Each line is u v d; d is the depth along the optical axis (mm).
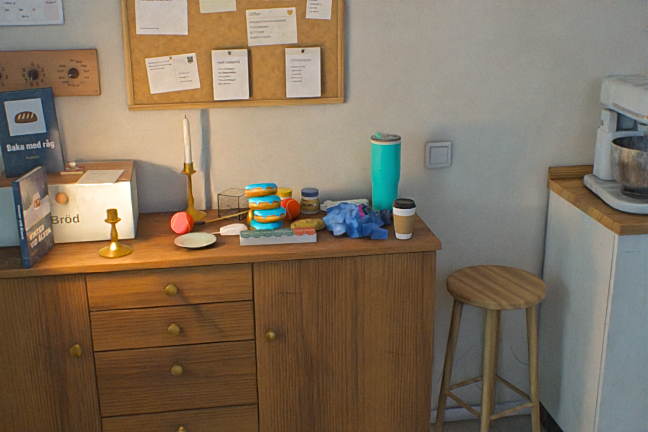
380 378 2404
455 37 2564
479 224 2775
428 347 2397
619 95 2431
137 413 2317
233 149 2565
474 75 2612
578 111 2705
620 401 2502
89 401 2282
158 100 2472
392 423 2458
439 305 2847
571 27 2612
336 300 2304
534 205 2785
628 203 2368
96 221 2294
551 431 2885
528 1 2565
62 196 2223
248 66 2483
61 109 2446
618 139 2485
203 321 2261
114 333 2232
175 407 2329
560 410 2775
